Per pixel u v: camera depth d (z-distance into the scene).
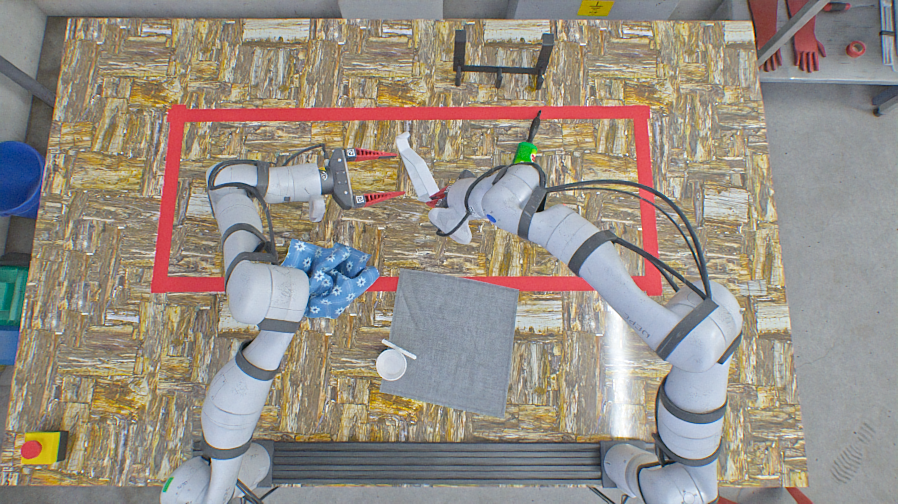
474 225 1.400
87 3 2.417
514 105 1.466
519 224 0.803
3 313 1.965
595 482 1.249
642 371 1.328
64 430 1.289
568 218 0.781
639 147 1.443
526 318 1.353
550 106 1.466
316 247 1.357
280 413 1.306
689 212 1.409
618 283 0.729
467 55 1.495
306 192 1.069
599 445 1.265
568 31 1.511
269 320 0.802
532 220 0.792
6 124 2.285
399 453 1.260
